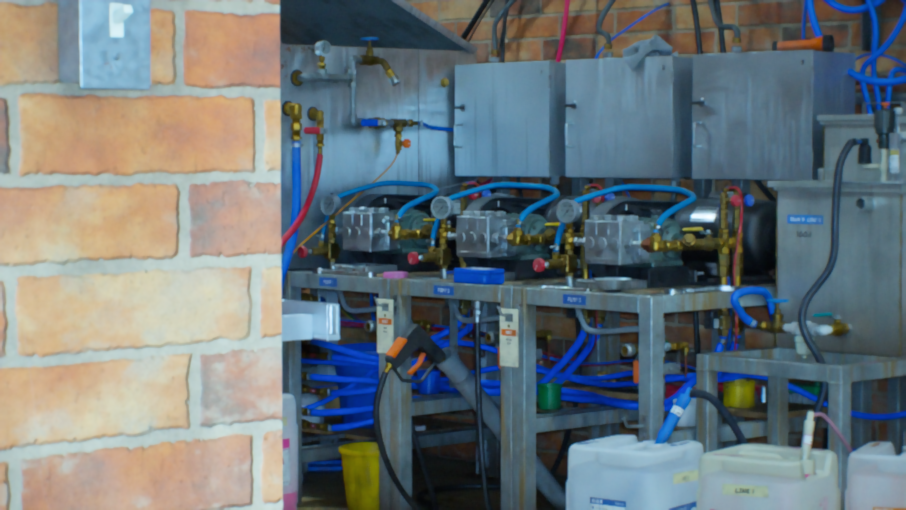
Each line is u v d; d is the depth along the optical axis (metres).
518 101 6.867
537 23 7.298
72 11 1.836
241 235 1.993
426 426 7.265
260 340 2.012
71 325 1.876
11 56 1.827
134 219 1.915
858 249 5.605
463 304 6.549
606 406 6.187
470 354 7.600
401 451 6.272
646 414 5.551
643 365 5.553
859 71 6.324
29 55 1.839
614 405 6.137
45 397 1.861
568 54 7.196
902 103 5.833
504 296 5.924
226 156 1.979
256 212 2.003
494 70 6.943
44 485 1.864
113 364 1.906
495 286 5.951
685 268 5.932
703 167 6.309
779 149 6.099
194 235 1.958
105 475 1.904
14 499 1.845
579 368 7.141
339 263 6.812
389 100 6.924
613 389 6.433
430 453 7.775
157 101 1.927
